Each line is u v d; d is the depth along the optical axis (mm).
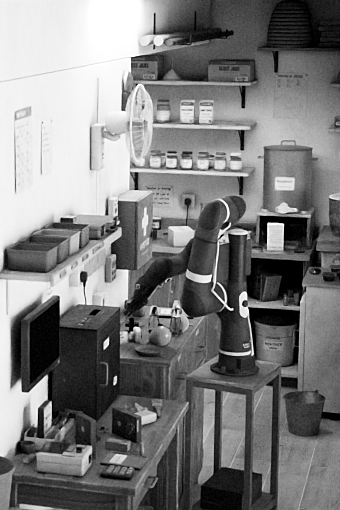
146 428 5075
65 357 5122
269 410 7669
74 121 5392
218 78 8338
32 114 4816
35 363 4720
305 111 8472
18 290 4741
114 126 5601
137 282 5663
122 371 5575
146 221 6246
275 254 7958
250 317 8535
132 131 5534
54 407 5164
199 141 8722
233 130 8640
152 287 5653
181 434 5908
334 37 8135
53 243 4768
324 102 8428
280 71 8491
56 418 5067
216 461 5889
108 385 5283
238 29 8542
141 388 5558
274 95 8524
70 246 4787
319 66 8408
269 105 8543
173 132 8771
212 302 5482
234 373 5516
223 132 8663
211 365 5642
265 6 8467
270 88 8526
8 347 4654
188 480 5572
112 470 4573
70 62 5293
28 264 4517
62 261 4685
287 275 8616
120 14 6105
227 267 5527
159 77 8530
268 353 8236
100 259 5863
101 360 5153
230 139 8654
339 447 7031
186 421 5543
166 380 5529
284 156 8183
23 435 4879
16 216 4680
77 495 4552
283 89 8499
